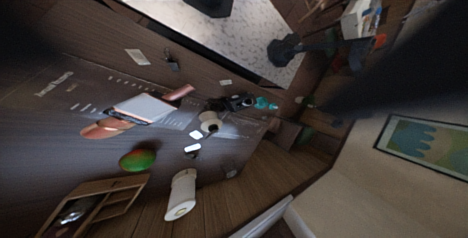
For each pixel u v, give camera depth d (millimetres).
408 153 1069
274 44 559
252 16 452
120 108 216
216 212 449
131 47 255
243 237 382
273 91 1586
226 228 407
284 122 965
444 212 829
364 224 661
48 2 479
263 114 618
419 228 808
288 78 730
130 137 300
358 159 1302
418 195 934
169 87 320
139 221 348
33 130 211
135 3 264
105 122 222
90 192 257
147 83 284
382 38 1375
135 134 304
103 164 283
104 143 273
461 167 862
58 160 238
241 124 529
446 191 862
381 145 1220
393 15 1888
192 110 372
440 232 805
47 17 188
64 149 239
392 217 827
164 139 352
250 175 746
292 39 575
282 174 892
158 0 285
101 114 252
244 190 605
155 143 340
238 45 452
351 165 1318
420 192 934
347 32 1232
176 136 371
